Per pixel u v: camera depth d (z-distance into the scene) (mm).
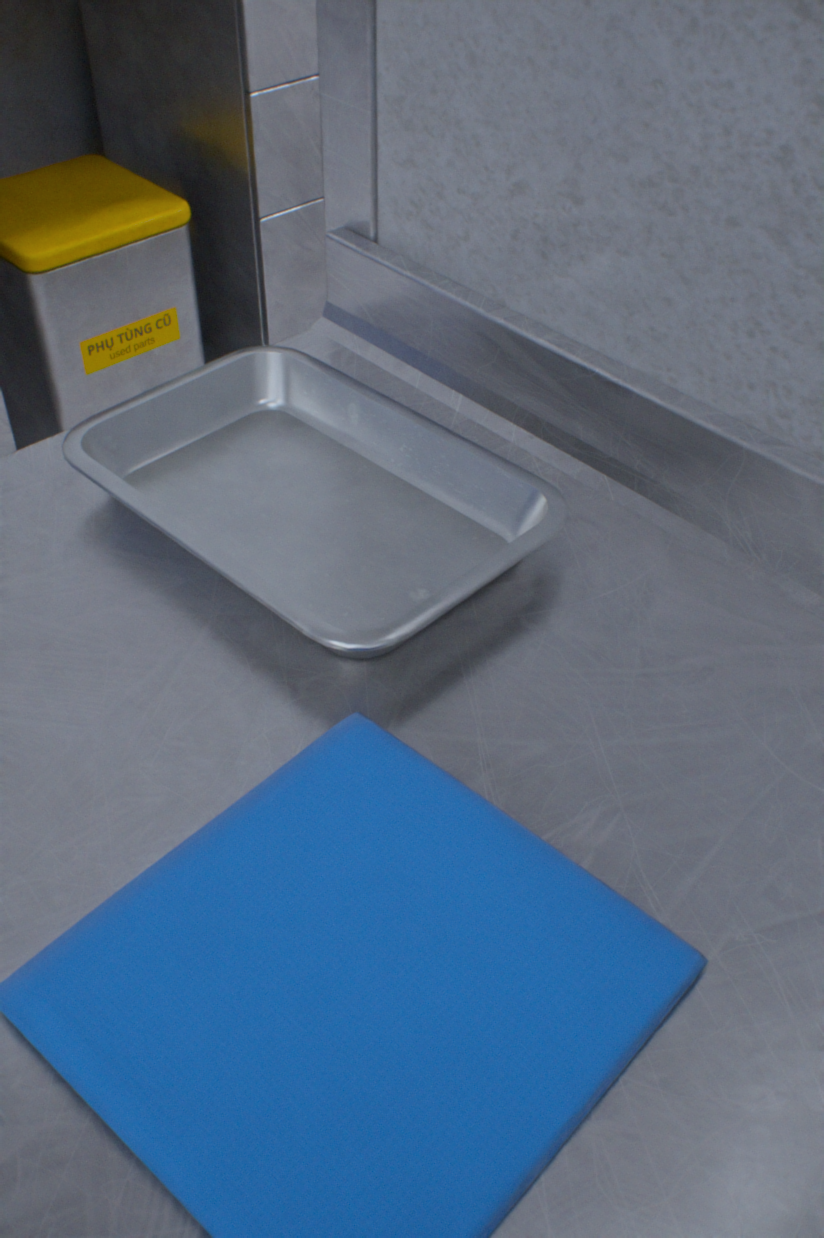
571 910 419
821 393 531
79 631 539
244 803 456
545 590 565
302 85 1865
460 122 620
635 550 589
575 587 567
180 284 1945
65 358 1864
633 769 481
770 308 531
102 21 2018
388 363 720
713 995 405
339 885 428
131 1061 376
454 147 631
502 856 436
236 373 668
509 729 497
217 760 482
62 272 1783
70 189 1913
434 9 597
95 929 413
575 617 551
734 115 500
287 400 680
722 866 446
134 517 604
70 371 1883
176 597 558
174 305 1959
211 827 447
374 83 657
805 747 492
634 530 601
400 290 694
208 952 406
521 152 598
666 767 482
